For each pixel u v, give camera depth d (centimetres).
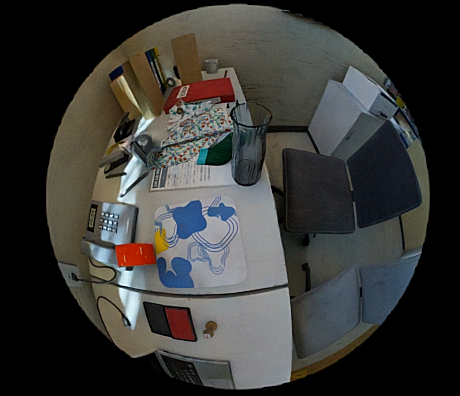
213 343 22.9
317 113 108.5
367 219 49.9
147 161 36.9
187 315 25.1
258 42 51.4
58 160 16.8
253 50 57.7
